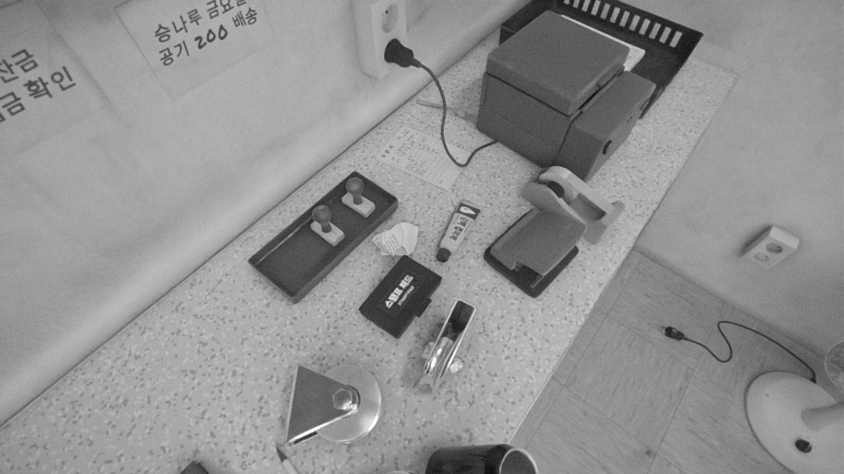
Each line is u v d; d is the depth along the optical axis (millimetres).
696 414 1276
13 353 488
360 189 654
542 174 688
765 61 942
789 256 1213
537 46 693
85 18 375
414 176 750
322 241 670
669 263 1515
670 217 1380
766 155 1071
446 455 464
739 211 1217
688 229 1367
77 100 404
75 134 418
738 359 1368
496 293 633
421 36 780
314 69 618
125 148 464
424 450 519
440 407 546
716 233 1313
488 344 591
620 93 695
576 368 1341
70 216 457
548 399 1289
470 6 856
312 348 583
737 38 946
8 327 468
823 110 936
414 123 821
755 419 1251
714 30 963
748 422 1264
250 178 634
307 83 622
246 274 641
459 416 541
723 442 1236
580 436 1236
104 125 435
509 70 671
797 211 1116
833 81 892
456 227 673
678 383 1323
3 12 332
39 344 508
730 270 1372
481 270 653
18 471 498
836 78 886
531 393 558
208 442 519
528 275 632
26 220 425
